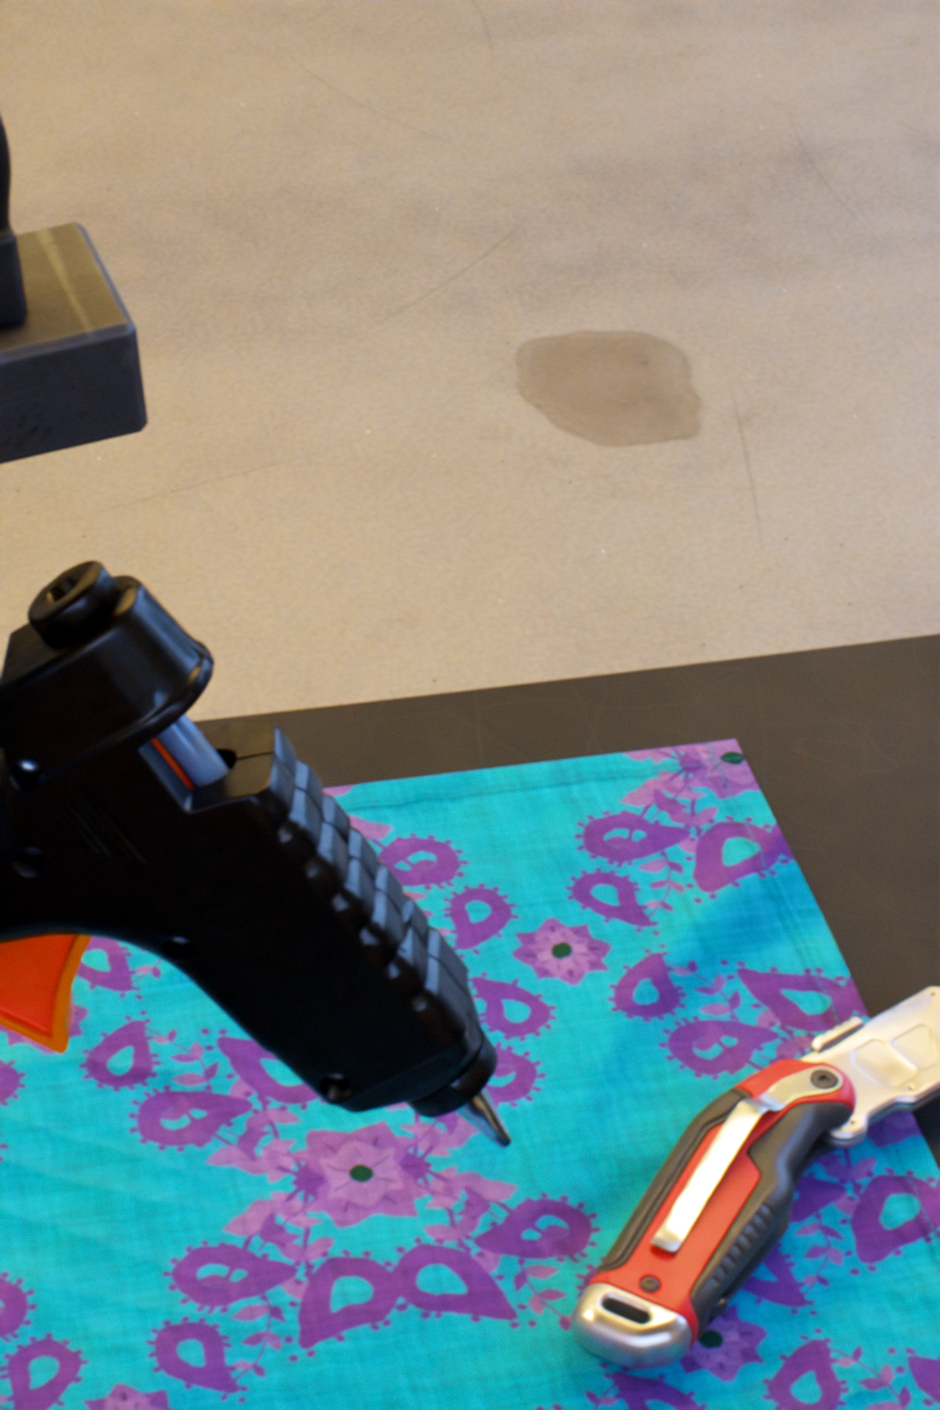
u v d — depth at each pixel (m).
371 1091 0.682
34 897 0.665
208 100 3.237
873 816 0.989
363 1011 0.673
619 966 0.932
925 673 1.046
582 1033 0.910
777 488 2.729
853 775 1.005
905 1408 0.802
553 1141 0.876
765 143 3.196
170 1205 0.854
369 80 3.277
